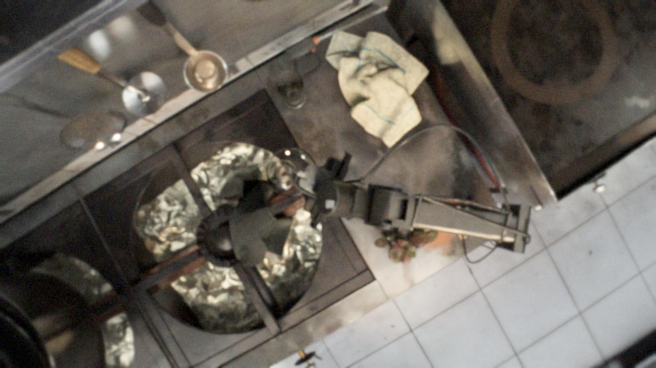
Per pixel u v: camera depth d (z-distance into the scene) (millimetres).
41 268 1358
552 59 1024
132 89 763
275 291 1363
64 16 317
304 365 1802
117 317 1358
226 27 927
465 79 1082
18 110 757
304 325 1208
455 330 1808
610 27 1026
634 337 1811
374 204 785
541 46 1024
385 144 1219
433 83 1636
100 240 1212
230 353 1203
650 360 1639
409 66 1220
